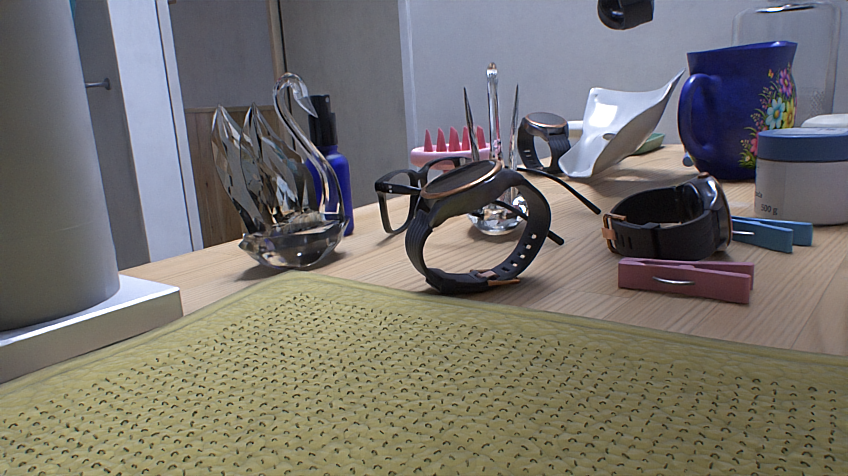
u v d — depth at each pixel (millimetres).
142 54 1859
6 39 274
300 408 234
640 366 247
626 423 211
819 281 343
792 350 251
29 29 281
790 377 231
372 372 260
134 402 245
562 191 645
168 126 1942
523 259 370
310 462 200
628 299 335
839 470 180
